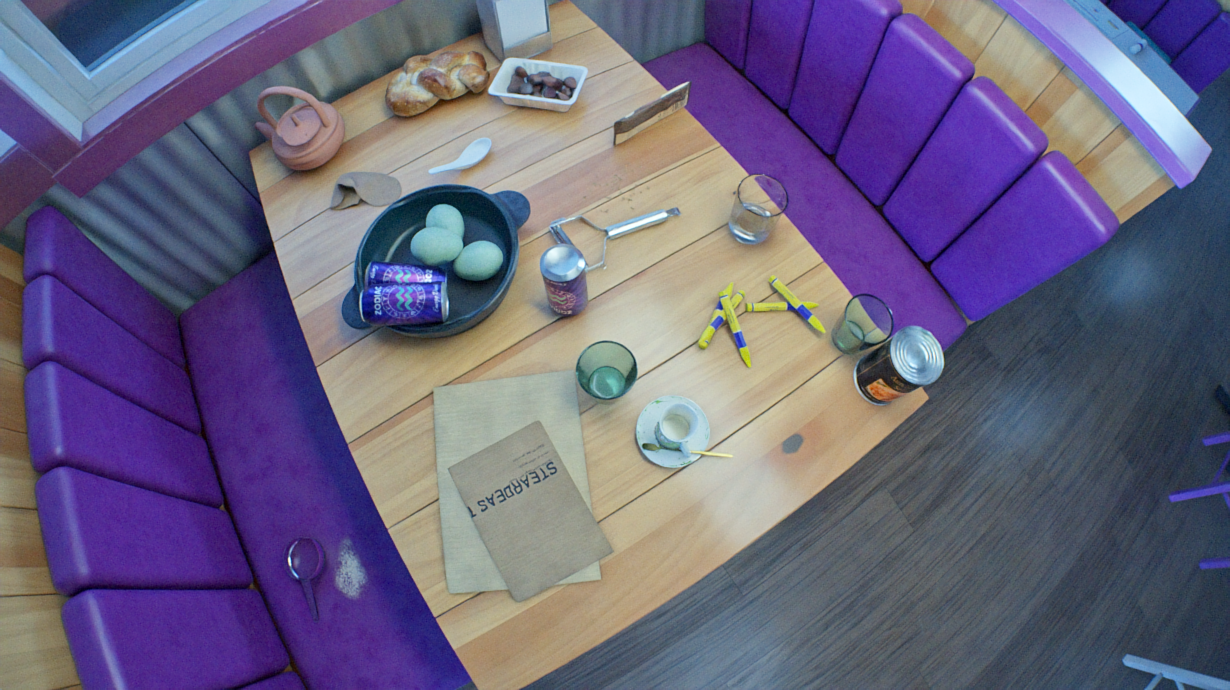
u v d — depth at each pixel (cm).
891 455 143.1
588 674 123.0
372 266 69.4
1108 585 125.4
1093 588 125.5
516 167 86.3
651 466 69.5
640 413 72.0
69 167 63.7
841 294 78.6
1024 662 119.1
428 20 92.2
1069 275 166.2
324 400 101.5
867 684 120.3
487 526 65.8
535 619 62.5
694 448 69.6
